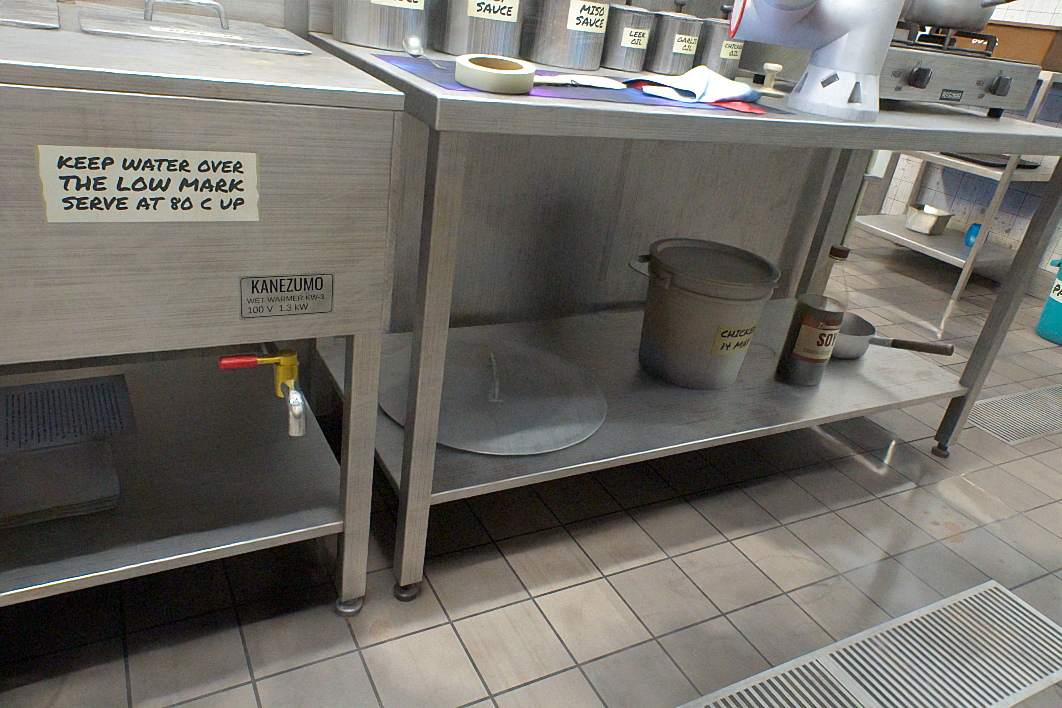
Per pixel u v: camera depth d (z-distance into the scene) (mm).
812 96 1284
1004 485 1865
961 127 1419
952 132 1364
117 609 1158
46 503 1039
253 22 1264
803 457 1847
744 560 1465
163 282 833
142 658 1087
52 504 1040
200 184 806
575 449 1361
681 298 1565
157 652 1099
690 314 1568
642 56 1540
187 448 1231
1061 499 1844
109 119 743
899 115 1477
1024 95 1711
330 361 1527
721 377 1643
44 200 747
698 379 1633
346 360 1028
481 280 1773
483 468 1268
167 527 1064
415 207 1612
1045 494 1854
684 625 1289
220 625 1156
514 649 1191
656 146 1842
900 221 3654
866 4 1216
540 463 1305
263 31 1164
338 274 925
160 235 810
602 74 1412
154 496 1117
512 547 1403
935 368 1944
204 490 1144
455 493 1206
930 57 1514
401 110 874
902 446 1969
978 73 1604
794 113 1257
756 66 1673
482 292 1789
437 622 1218
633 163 1832
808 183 2152
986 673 1293
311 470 1223
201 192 810
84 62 740
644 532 1498
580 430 1403
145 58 816
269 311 904
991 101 1666
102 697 1027
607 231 1885
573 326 1861
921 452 1954
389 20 1223
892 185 3921
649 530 1506
